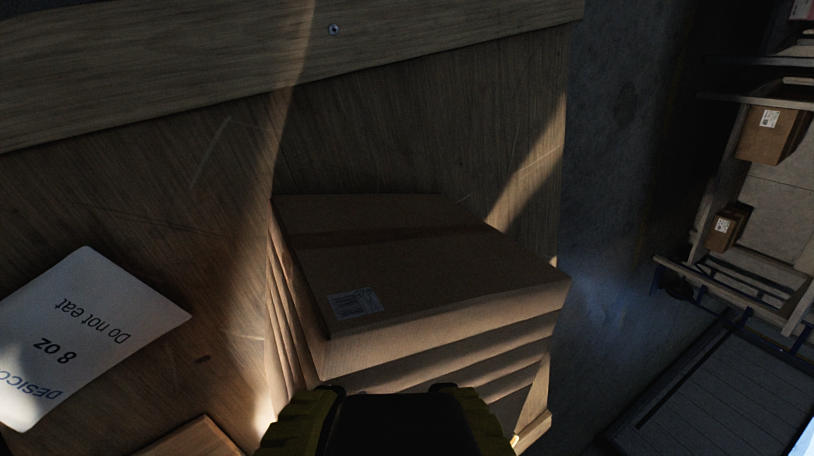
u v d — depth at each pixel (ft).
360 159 1.162
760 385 15.018
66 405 0.980
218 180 0.959
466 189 1.475
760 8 7.153
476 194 1.518
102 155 0.811
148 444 1.160
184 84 0.793
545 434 10.553
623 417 14.431
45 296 0.794
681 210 9.264
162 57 0.756
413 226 1.027
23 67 0.656
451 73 1.216
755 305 7.636
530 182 1.683
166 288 0.998
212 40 0.789
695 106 7.344
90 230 0.854
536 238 1.900
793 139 6.827
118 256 0.906
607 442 13.548
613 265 8.312
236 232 1.040
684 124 7.403
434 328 0.675
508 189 1.618
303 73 0.914
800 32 6.719
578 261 7.276
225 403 1.256
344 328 0.561
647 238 8.777
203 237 0.996
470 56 1.230
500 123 1.430
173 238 0.957
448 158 1.358
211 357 1.156
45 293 0.793
